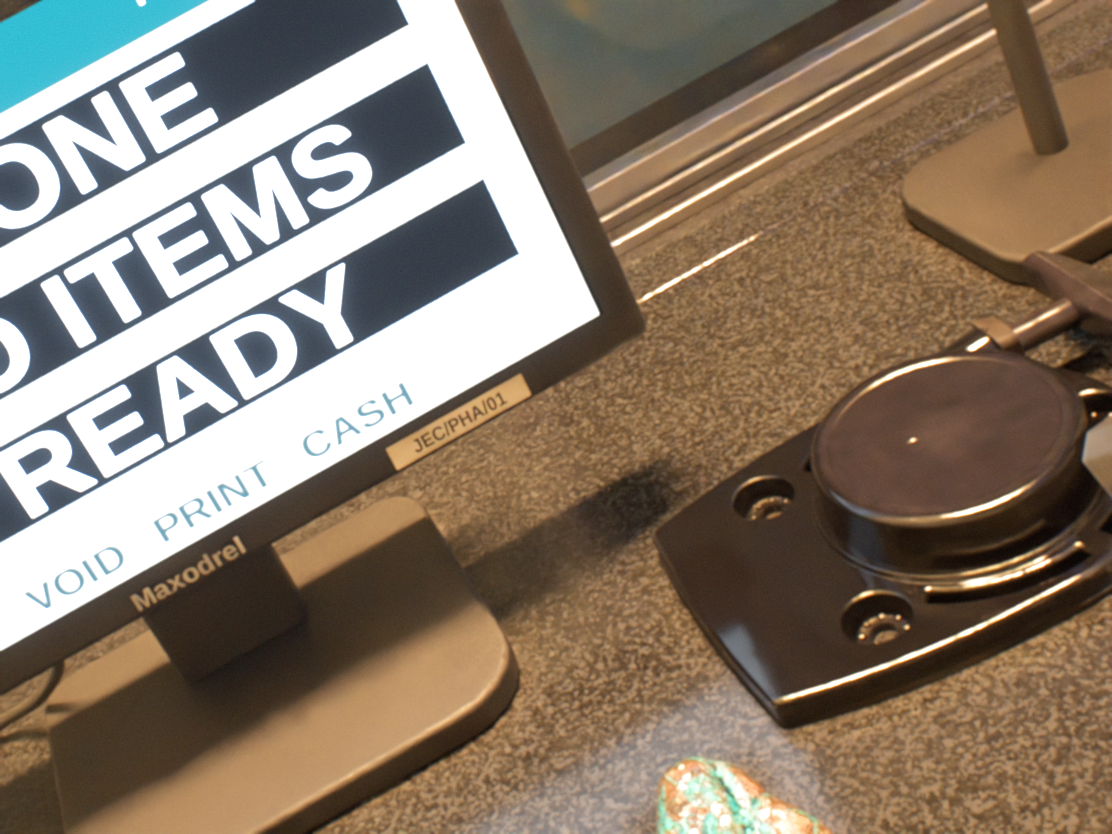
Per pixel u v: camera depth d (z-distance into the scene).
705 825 0.524
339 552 0.749
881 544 0.596
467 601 0.683
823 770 0.556
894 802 0.534
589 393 0.791
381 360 0.648
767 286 0.800
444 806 0.616
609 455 0.746
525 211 0.641
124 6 0.582
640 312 0.671
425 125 0.621
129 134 0.596
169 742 0.691
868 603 0.596
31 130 0.588
